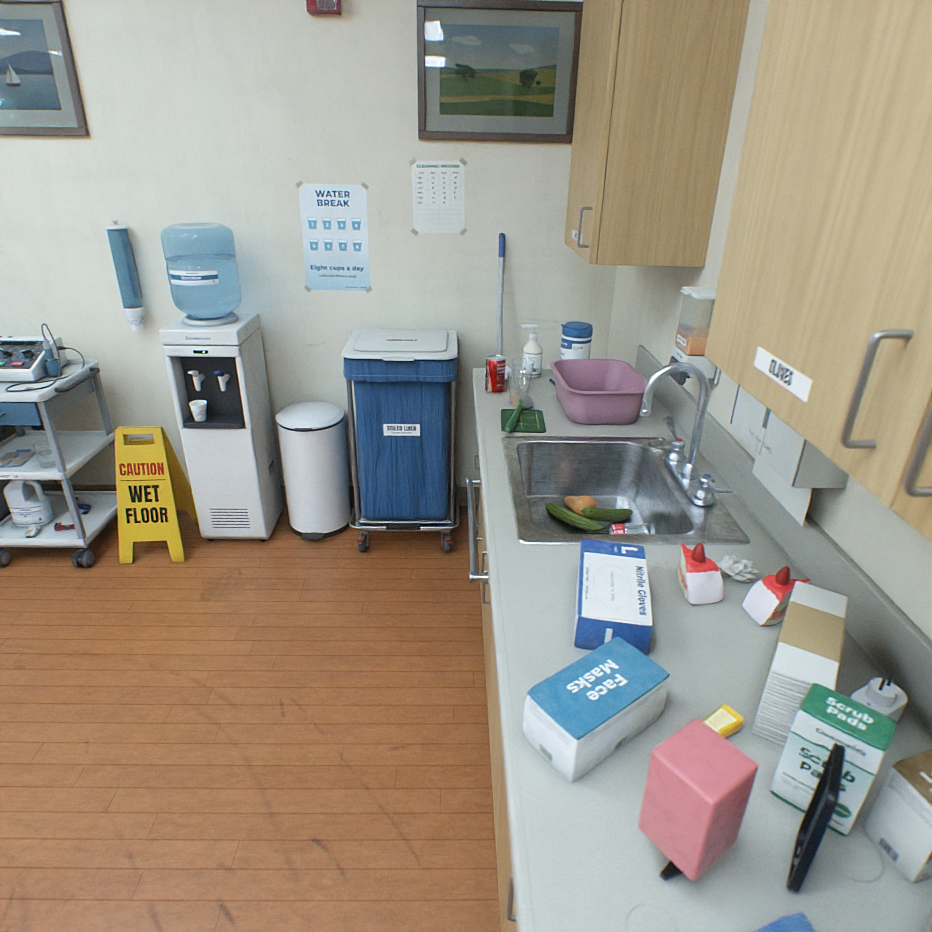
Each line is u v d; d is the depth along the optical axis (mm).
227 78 2393
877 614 1013
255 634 2347
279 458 3116
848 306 606
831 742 719
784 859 724
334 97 2429
